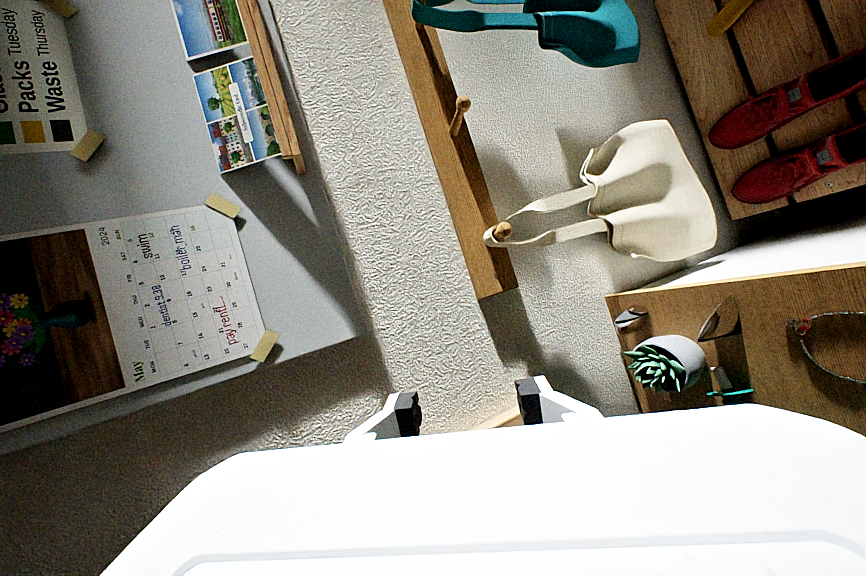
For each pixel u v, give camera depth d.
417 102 0.502
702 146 0.777
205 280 0.368
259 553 0.070
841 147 0.548
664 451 0.075
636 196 0.564
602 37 0.584
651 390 0.534
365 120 0.482
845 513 0.055
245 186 0.399
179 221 0.368
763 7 0.600
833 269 0.307
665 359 0.420
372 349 0.434
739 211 0.716
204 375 0.355
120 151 0.360
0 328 0.305
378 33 0.512
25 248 0.319
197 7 0.401
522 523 0.065
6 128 0.329
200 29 0.400
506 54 0.601
